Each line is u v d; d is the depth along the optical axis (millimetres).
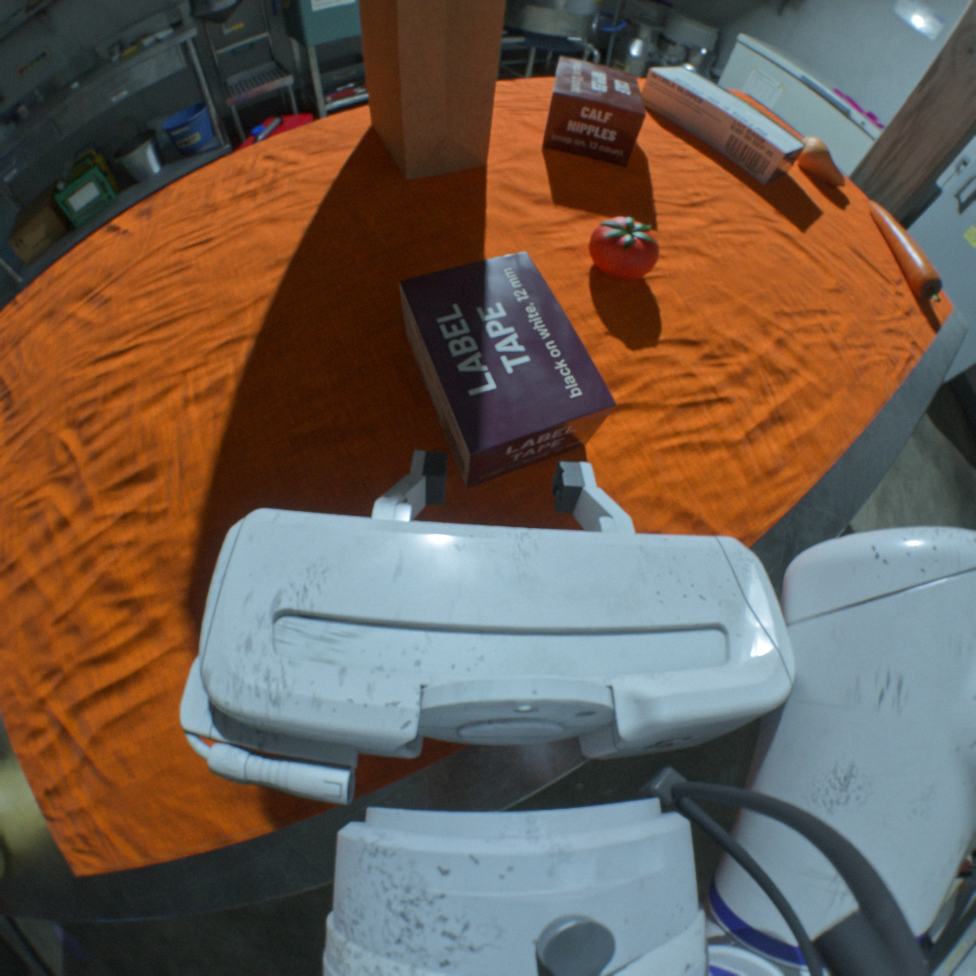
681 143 427
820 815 72
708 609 128
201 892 162
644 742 105
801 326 339
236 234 315
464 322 227
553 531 147
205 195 334
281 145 364
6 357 261
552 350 227
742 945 64
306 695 97
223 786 193
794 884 65
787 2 1013
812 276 370
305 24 1024
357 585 123
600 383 223
